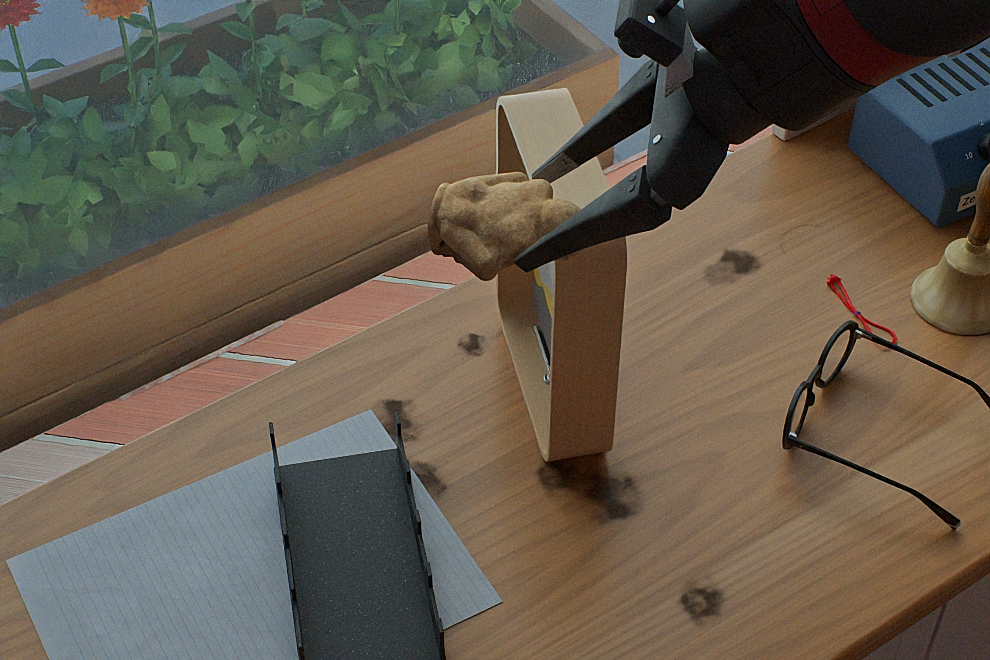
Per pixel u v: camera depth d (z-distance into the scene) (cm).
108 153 169.8
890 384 129.2
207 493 121.4
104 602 114.5
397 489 121.2
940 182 138.4
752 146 150.2
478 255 97.0
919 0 77.7
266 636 112.5
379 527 118.7
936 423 126.3
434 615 110.2
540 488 121.8
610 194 90.5
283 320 175.2
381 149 178.6
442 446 124.7
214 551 117.6
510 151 122.1
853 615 113.8
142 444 124.8
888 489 121.7
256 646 111.9
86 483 122.1
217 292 175.0
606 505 120.6
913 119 139.9
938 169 138.1
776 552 117.6
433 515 119.9
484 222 97.9
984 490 121.6
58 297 162.3
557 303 109.2
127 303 168.1
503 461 123.6
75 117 170.5
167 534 118.7
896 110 140.8
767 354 131.5
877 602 114.5
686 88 87.9
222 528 119.1
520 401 127.9
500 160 122.6
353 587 115.0
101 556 117.3
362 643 111.7
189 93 170.7
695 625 113.2
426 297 177.5
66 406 172.0
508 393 128.5
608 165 202.4
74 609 114.1
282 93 175.6
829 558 117.2
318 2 179.1
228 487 121.8
